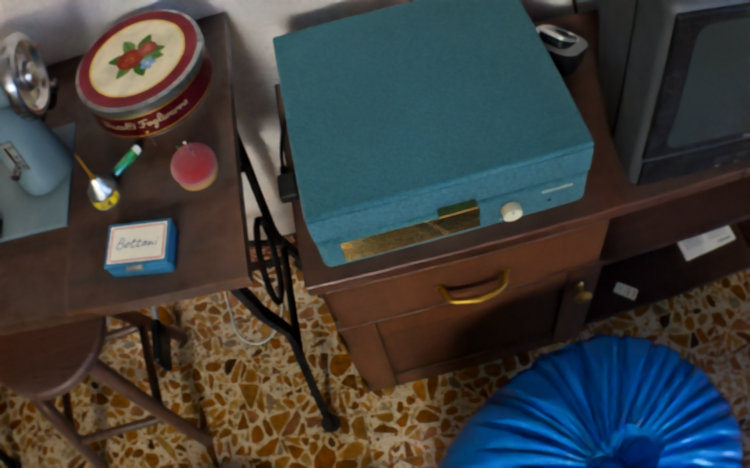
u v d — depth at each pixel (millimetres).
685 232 1109
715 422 746
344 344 1077
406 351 1182
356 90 921
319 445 1386
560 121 840
